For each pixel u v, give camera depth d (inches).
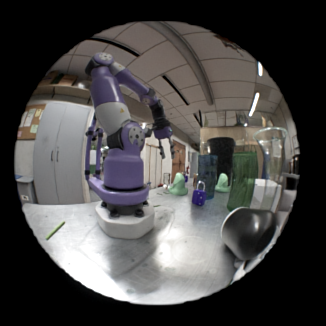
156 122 11.47
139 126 7.18
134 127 6.55
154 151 106.46
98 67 3.11
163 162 121.55
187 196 15.65
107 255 2.79
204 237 4.92
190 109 92.54
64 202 25.20
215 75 33.34
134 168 6.42
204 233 5.43
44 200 14.17
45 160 17.74
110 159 5.94
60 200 23.38
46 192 16.61
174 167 148.17
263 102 24.53
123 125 6.12
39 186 12.96
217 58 16.32
